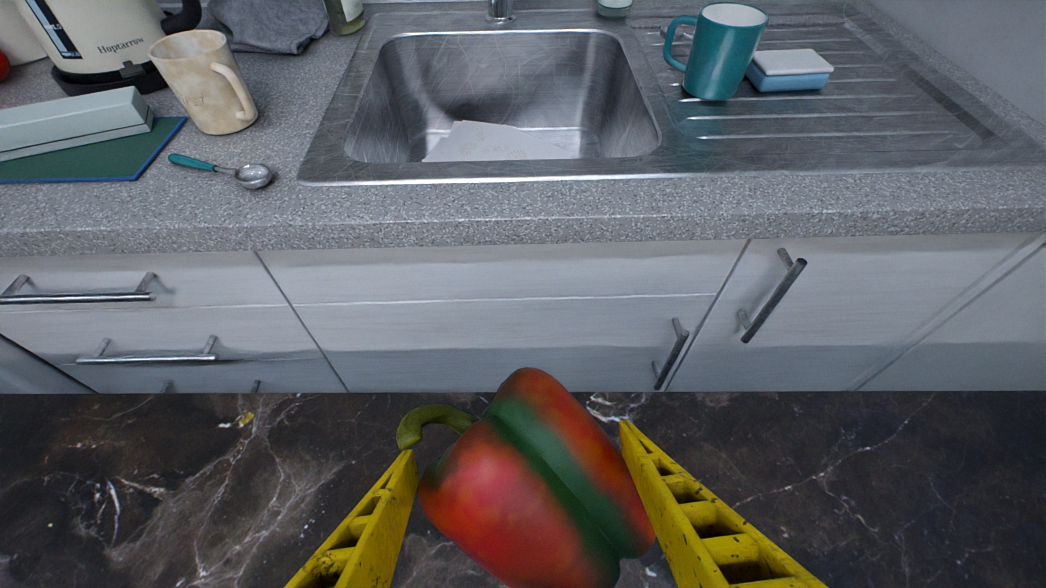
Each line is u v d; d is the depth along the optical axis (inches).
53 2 20.87
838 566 14.64
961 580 14.36
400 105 30.95
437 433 17.61
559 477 6.21
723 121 22.20
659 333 27.26
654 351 28.93
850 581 14.37
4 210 18.24
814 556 14.82
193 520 15.72
